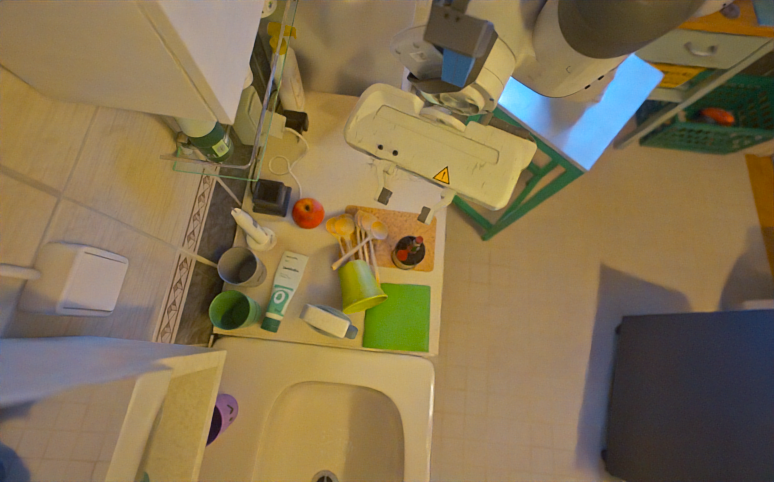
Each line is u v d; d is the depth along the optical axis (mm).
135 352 261
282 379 639
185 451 321
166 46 215
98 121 340
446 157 349
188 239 533
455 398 1455
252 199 683
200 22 225
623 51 274
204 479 588
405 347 668
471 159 343
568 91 365
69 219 321
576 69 315
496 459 1402
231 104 283
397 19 646
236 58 282
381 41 698
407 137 357
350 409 753
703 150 1852
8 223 270
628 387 1375
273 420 667
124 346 293
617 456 1322
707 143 1784
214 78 250
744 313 1067
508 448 1416
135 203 404
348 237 711
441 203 358
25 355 205
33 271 285
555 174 1790
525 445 1424
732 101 1901
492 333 1542
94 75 249
